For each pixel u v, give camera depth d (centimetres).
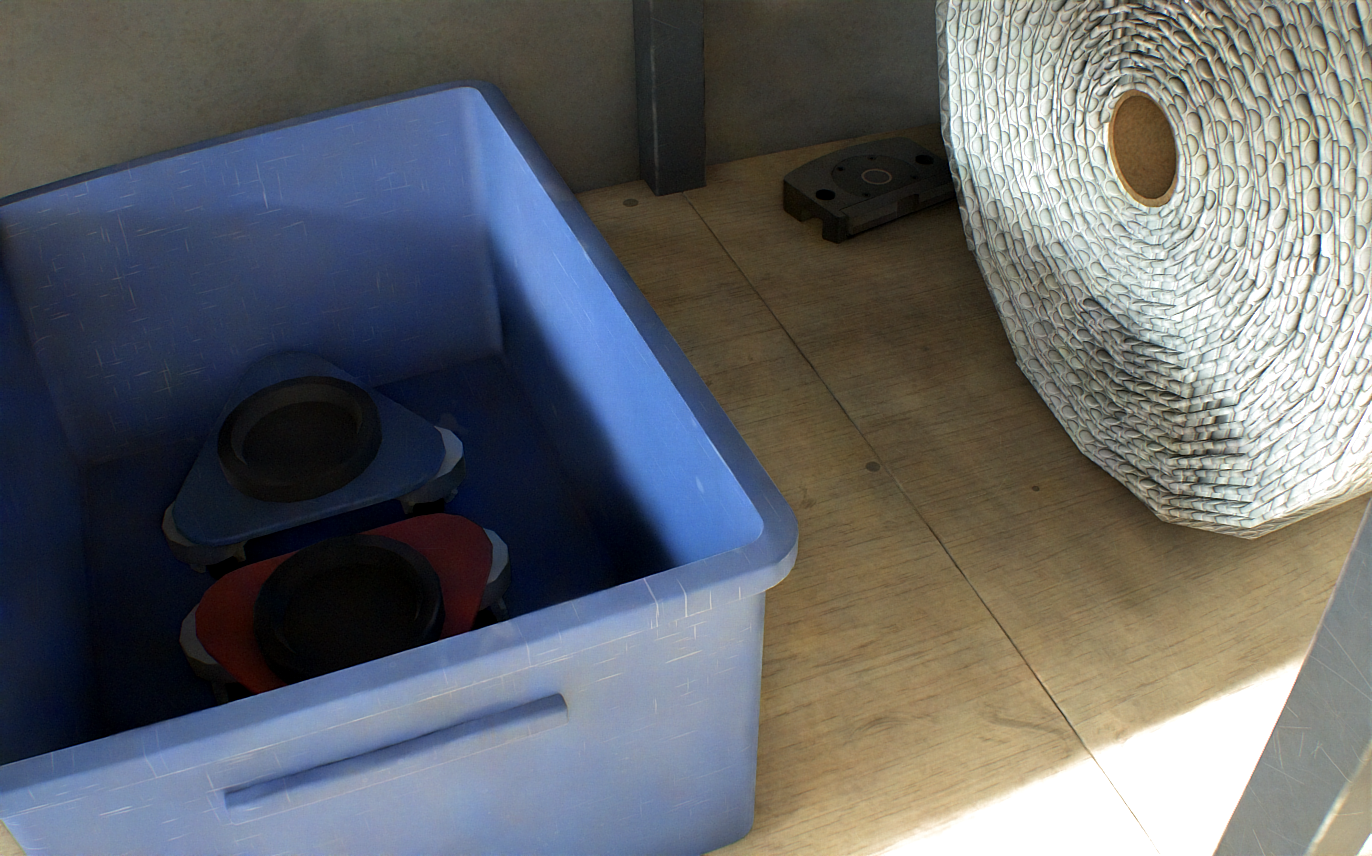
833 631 64.4
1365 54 46.0
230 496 62.1
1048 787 56.8
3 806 35.8
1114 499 71.1
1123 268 67.1
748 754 51.2
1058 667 62.2
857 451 74.6
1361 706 36.7
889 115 106.0
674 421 51.2
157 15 79.5
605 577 66.9
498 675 41.0
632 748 47.8
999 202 76.8
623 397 57.4
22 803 36.1
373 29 86.1
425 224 74.9
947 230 92.5
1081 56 64.7
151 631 64.0
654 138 93.6
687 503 52.4
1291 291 53.5
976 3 72.9
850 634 64.2
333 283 74.6
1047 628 64.1
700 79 91.9
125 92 81.7
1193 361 63.1
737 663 47.2
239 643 54.9
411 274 76.4
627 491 61.0
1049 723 59.6
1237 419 60.8
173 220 68.2
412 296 77.3
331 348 77.0
